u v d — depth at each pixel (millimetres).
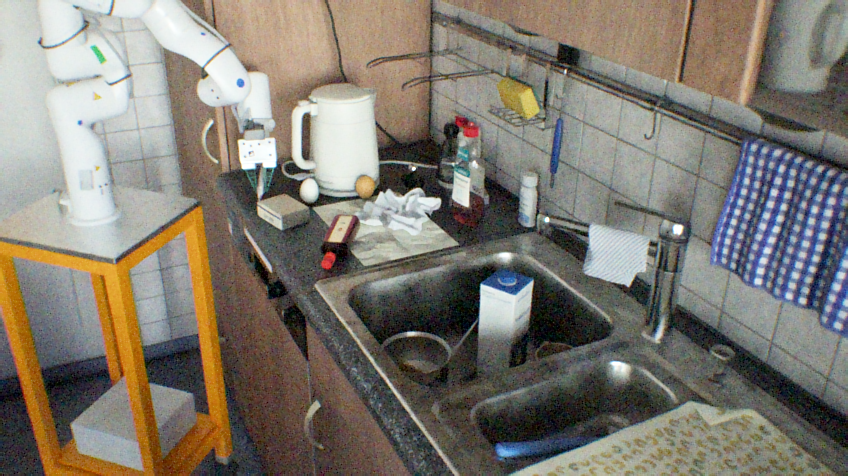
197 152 2184
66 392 2642
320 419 1509
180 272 2725
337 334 1288
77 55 1613
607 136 1460
